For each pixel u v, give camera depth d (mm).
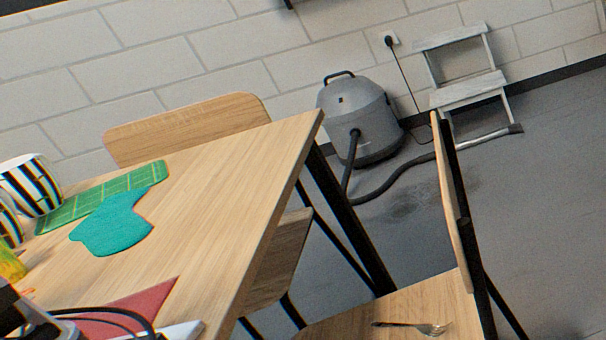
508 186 2206
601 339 1415
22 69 2313
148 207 1055
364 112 2492
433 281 1101
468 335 950
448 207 663
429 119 2979
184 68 2506
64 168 2517
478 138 2600
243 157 1183
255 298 1181
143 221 985
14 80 2321
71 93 2405
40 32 2281
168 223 973
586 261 1698
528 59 3024
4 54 2273
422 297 1065
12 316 548
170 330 672
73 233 1005
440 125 966
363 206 2319
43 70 2339
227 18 2478
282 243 1362
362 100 2490
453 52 2873
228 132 1386
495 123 2794
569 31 3033
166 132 1348
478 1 2805
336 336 1020
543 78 3095
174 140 1358
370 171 2610
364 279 1696
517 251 1818
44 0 2306
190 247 877
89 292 821
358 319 1048
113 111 2486
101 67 2401
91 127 2484
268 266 1282
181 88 2535
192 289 768
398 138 2681
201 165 1196
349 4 2616
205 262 826
